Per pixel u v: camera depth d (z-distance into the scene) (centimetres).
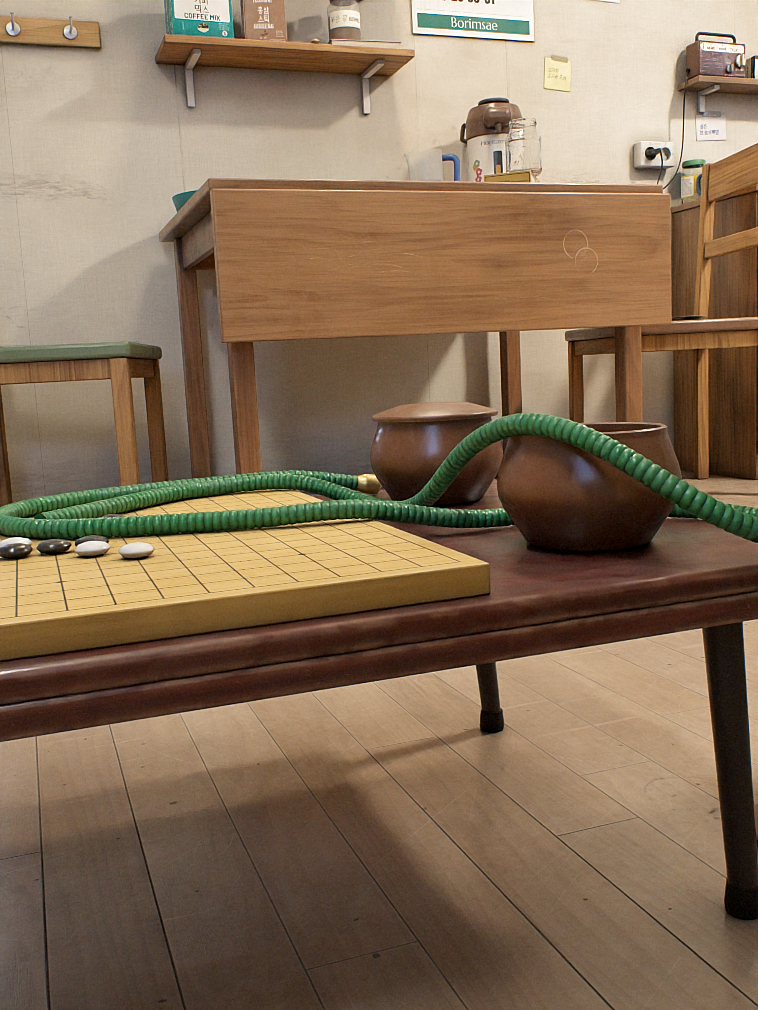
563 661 120.4
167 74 248.3
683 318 248.0
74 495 81.7
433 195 196.1
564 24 283.1
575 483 58.8
